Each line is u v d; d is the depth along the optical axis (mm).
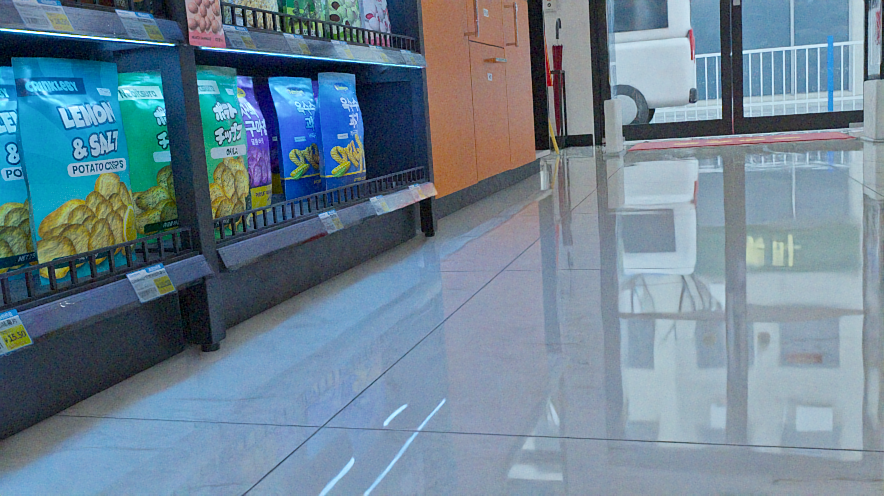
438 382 969
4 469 804
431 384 963
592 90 5880
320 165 1686
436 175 2201
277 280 1434
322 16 1624
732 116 5687
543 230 2083
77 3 941
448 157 2306
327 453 786
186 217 1141
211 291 1162
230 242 1218
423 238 2097
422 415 866
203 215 1147
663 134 5820
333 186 1682
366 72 2103
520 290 1422
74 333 974
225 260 1182
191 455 805
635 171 3570
